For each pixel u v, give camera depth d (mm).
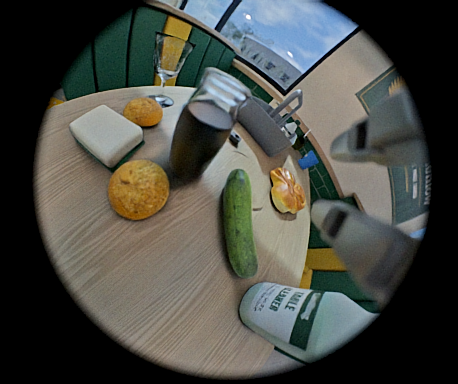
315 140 659
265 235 188
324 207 57
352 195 626
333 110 479
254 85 697
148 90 174
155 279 71
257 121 300
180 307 66
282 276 161
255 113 289
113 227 69
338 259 354
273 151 320
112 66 157
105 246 55
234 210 131
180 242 108
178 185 139
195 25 230
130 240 76
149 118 129
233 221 127
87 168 65
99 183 73
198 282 94
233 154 240
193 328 54
